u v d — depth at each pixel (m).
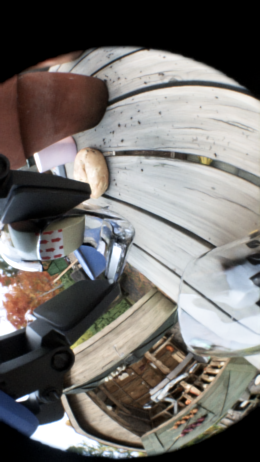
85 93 0.051
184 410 0.541
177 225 0.139
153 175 0.114
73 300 0.051
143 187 0.135
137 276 2.403
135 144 0.103
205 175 0.073
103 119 0.102
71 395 0.865
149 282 2.102
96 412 0.674
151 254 0.200
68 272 5.446
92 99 0.063
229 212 0.073
